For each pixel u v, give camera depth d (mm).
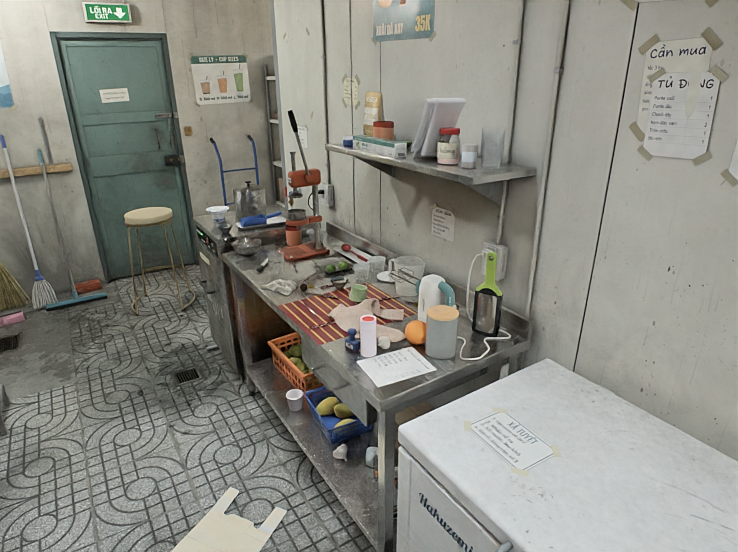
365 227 2427
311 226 2730
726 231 1072
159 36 3879
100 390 2796
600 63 1233
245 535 1894
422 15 1745
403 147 1663
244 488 2121
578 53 1277
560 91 1349
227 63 4229
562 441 1162
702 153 1076
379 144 1725
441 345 1488
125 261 4342
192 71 4097
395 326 1711
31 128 3612
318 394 2443
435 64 1748
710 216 1094
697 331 1174
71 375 2938
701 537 906
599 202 1324
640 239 1248
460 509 1070
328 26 2304
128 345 3272
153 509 2013
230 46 4198
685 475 1053
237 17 4150
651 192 1197
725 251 1083
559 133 1382
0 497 2060
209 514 1986
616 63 1198
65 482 2146
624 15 1154
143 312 3736
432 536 1205
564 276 1478
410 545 1322
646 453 1119
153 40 3889
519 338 1624
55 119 3678
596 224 1347
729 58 992
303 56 2583
